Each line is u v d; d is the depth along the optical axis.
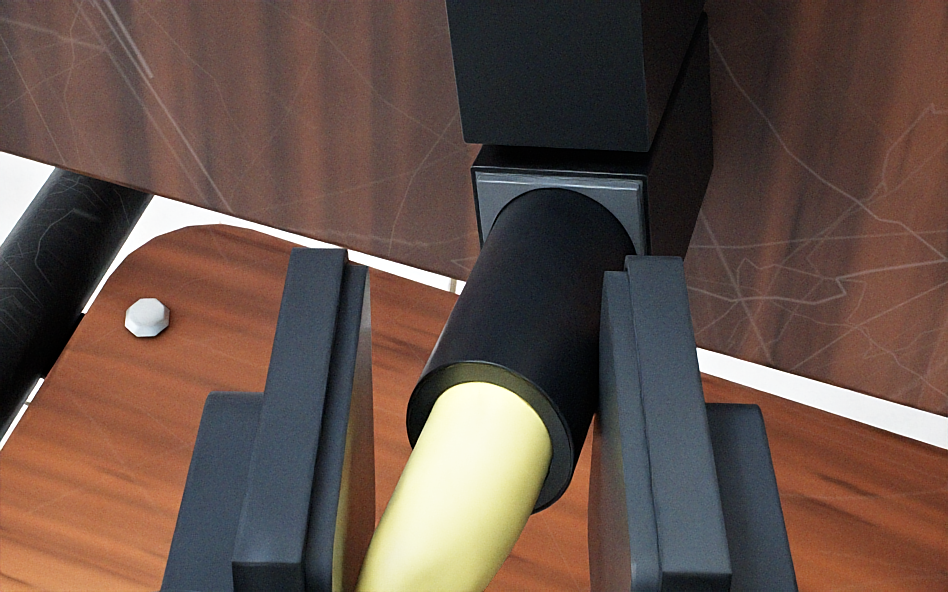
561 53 0.149
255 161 0.213
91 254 0.336
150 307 0.322
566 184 0.156
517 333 0.139
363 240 0.215
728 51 0.183
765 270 0.197
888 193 0.186
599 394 0.143
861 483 0.308
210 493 0.125
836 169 0.186
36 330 0.319
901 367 0.198
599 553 0.140
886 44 0.176
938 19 0.173
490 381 0.136
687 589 0.109
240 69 0.206
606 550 0.132
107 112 0.217
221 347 0.319
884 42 0.176
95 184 0.341
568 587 0.288
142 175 0.221
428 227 0.210
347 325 0.131
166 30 0.206
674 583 0.108
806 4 0.177
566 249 0.149
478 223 0.163
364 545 0.142
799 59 0.180
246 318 0.325
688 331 0.130
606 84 0.150
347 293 0.135
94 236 0.336
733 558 0.120
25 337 0.317
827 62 0.180
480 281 0.147
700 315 0.204
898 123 0.181
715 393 0.320
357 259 1.198
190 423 0.307
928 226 0.187
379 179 0.208
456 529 0.127
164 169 0.219
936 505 0.305
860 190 0.187
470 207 0.206
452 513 0.127
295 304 0.131
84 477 0.297
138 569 0.285
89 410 0.307
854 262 0.192
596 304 0.147
